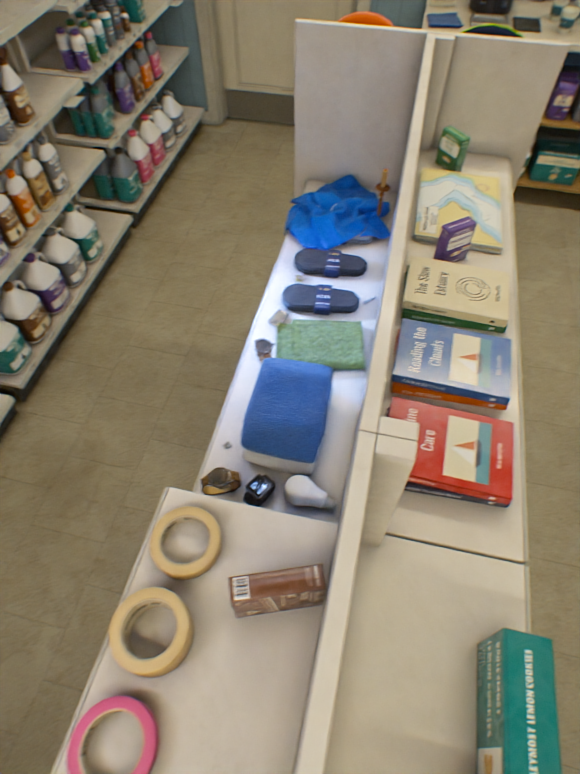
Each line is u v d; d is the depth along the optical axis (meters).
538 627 1.748
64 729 1.588
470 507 0.871
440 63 1.332
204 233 2.996
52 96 2.206
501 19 2.569
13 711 1.616
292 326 1.308
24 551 1.913
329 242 1.495
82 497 2.039
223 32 3.329
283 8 3.153
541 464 2.110
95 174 2.821
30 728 1.590
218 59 3.442
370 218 1.555
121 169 2.783
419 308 1.102
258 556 0.826
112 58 2.504
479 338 1.035
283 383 1.088
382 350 0.687
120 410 2.279
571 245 2.922
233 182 3.297
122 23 2.610
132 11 2.683
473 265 1.228
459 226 1.150
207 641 0.753
